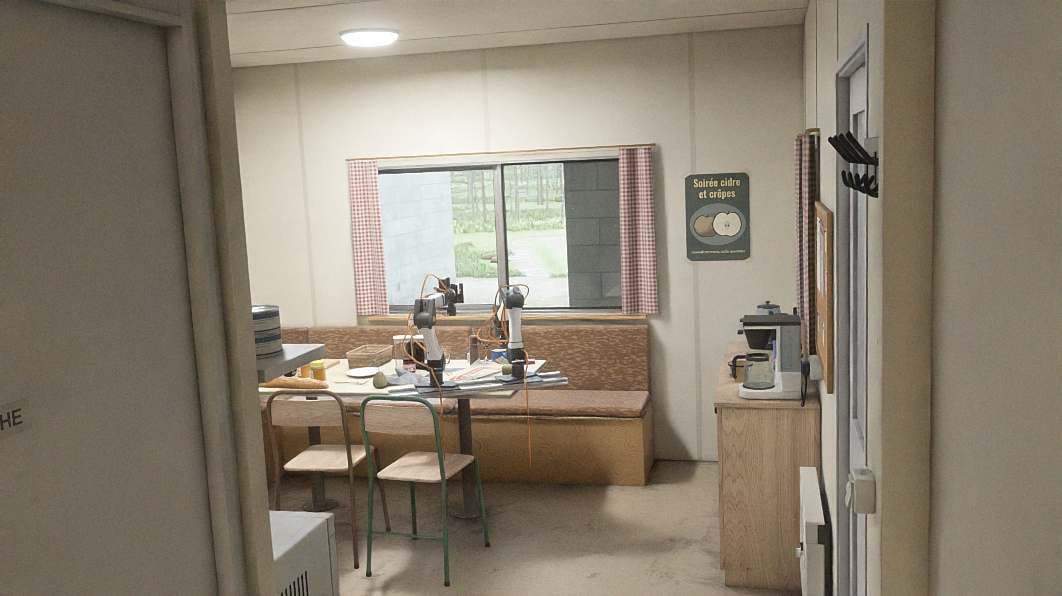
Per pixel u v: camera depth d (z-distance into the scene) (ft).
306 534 6.184
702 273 18.517
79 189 3.849
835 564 10.280
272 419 14.601
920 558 4.178
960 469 3.463
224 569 4.741
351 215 19.867
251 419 4.930
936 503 3.972
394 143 19.605
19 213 3.539
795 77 17.604
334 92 19.750
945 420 3.748
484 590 13.660
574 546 15.076
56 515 3.706
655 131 18.338
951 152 3.564
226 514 4.692
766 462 13.049
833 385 10.275
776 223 18.058
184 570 4.510
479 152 19.066
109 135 4.029
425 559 14.841
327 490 18.288
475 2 13.566
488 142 19.128
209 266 4.622
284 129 20.130
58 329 3.727
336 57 19.248
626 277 18.683
